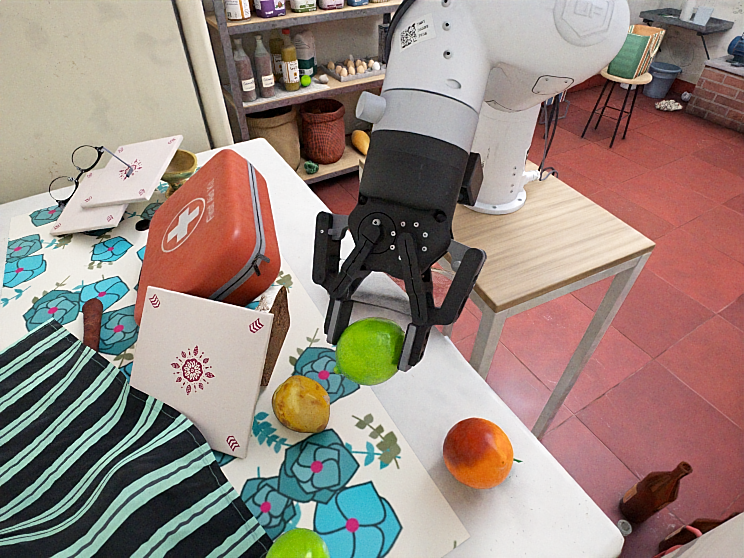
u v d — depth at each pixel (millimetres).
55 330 555
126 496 346
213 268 446
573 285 615
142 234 713
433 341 541
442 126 277
